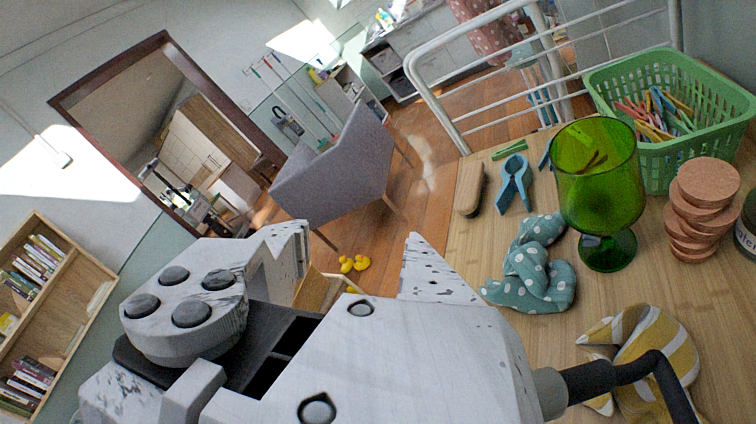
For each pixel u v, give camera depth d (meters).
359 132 1.819
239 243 0.061
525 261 0.289
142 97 3.567
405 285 0.067
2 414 0.738
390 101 4.108
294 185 1.836
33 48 1.079
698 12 0.236
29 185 1.072
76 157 1.316
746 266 0.161
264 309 0.051
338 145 1.598
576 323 0.262
